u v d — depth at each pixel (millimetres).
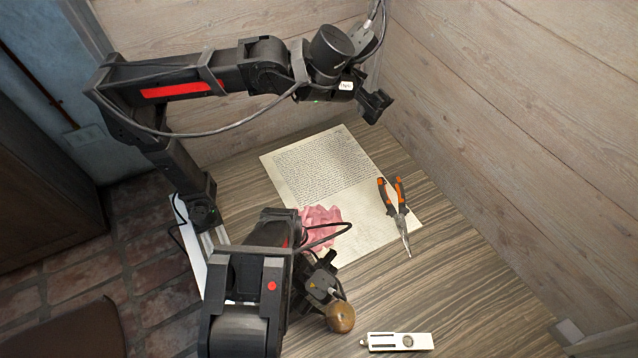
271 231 504
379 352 745
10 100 1349
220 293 383
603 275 642
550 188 659
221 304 381
